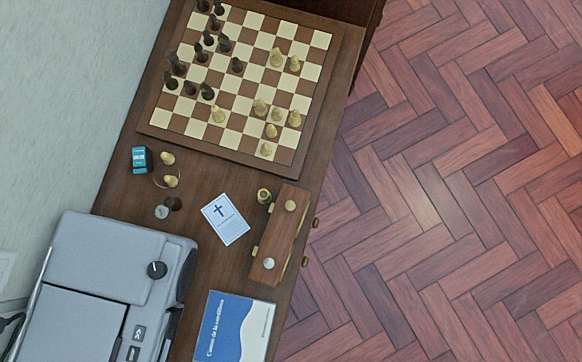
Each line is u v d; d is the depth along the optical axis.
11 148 0.537
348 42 0.840
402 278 1.361
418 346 1.324
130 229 0.630
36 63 0.538
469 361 1.316
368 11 0.894
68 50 0.593
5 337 0.637
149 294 0.620
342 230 1.389
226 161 0.794
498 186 1.418
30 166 0.583
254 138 0.788
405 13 1.533
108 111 0.747
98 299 0.610
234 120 0.794
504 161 1.434
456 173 1.426
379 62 1.498
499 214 1.401
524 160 1.435
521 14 1.535
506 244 1.383
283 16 0.834
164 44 0.837
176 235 0.724
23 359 0.594
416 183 1.418
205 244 0.766
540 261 1.373
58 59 0.577
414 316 1.340
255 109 0.785
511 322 1.338
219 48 0.813
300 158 0.781
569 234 1.390
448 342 1.326
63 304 0.608
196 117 0.795
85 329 0.602
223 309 0.735
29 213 0.610
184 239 0.676
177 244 0.636
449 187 1.417
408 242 1.382
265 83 0.808
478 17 1.532
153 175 0.788
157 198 0.781
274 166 0.778
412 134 1.450
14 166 0.551
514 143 1.446
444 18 1.531
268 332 0.728
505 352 1.321
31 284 0.665
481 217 1.399
